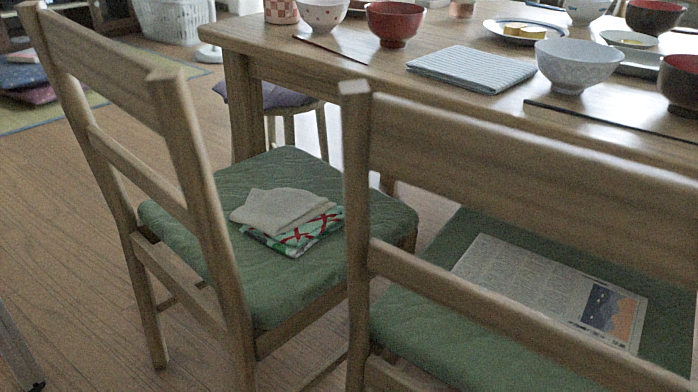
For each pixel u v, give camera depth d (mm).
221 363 1089
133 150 1929
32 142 1954
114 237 1457
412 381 621
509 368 597
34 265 1339
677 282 320
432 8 1159
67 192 1654
